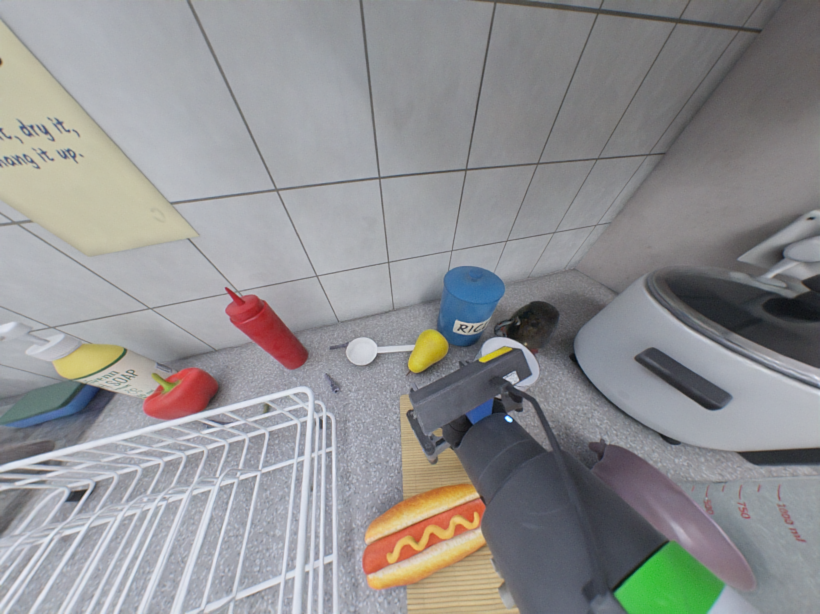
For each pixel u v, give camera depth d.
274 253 0.294
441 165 0.271
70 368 0.240
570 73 0.234
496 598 0.172
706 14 0.227
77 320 0.279
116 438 0.185
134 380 0.290
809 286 0.170
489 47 0.199
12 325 0.204
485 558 0.190
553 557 0.088
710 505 0.166
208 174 0.209
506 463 0.135
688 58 0.256
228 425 0.233
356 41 0.173
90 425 0.298
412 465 0.250
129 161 0.184
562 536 0.091
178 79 0.160
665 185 0.375
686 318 0.198
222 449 0.273
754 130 0.278
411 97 0.211
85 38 0.136
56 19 0.128
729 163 0.304
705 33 0.241
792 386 0.150
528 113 0.253
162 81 0.159
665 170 0.371
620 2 0.200
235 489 0.224
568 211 0.404
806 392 0.146
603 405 0.293
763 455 0.205
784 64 0.249
